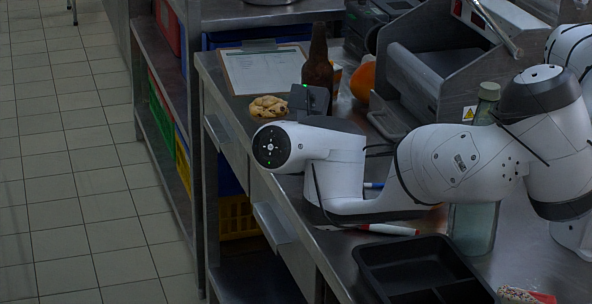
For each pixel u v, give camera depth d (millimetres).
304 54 2285
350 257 1469
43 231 3067
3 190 3313
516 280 1415
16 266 2868
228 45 2498
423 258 1462
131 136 3751
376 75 1898
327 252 1481
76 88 4197
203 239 2641
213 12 2398
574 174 1118
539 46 1645
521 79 1123
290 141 1369
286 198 1640
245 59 2242
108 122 3868
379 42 1863
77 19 5103
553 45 1390
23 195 3285
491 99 1341
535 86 1100
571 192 1128
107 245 3003
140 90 3615
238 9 2425
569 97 1095
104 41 4776
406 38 1881
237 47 2320
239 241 2763
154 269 2886
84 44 4732
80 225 3111
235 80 2118
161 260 2934
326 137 1383
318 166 1392
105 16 5154
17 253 2937
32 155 3575
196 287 2805
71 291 2761
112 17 4502
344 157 1384
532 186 1155
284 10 2425
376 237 1525
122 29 4146
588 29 1371
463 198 1162
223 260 2598
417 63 1745
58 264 2890
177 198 2988
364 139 1411
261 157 1386
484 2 1762
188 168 2970
